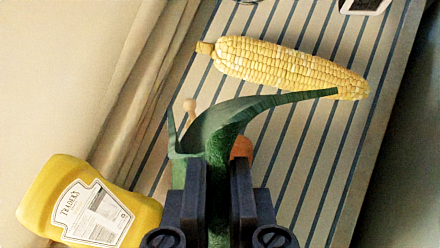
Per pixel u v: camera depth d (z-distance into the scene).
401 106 0.582
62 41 0.416
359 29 0.479
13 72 0.405
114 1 0.431
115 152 0.411
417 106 0.520
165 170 0.431
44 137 0.388
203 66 0.463
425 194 0.403
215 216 0.138
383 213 0.489
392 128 0.582
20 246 0.366
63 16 0.424
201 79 0.459
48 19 0.422
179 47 0.460
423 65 0.559
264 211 0.127
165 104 0.450
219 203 0.138
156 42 0.445
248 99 0.235
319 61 0.424
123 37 0.426
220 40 0.436
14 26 0.419
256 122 0.446
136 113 0.423
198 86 0.457
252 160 0.435
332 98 0.434
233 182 0.131
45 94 0.399
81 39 0.417
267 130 0.444
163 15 0.454
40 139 0.387
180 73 0.461
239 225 0.114
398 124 0.564
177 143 0.201
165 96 0.453
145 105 0.429
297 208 0.422
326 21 0.481
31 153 0.383
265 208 0.128
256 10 0.483
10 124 0.390
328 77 0.417
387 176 0.525
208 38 0.473
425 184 0.412
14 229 0.367
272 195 0.425
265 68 0.419
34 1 0.428
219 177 0.138
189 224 0.112
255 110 0.147
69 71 0.407
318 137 0.443
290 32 0.476
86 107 0.402
